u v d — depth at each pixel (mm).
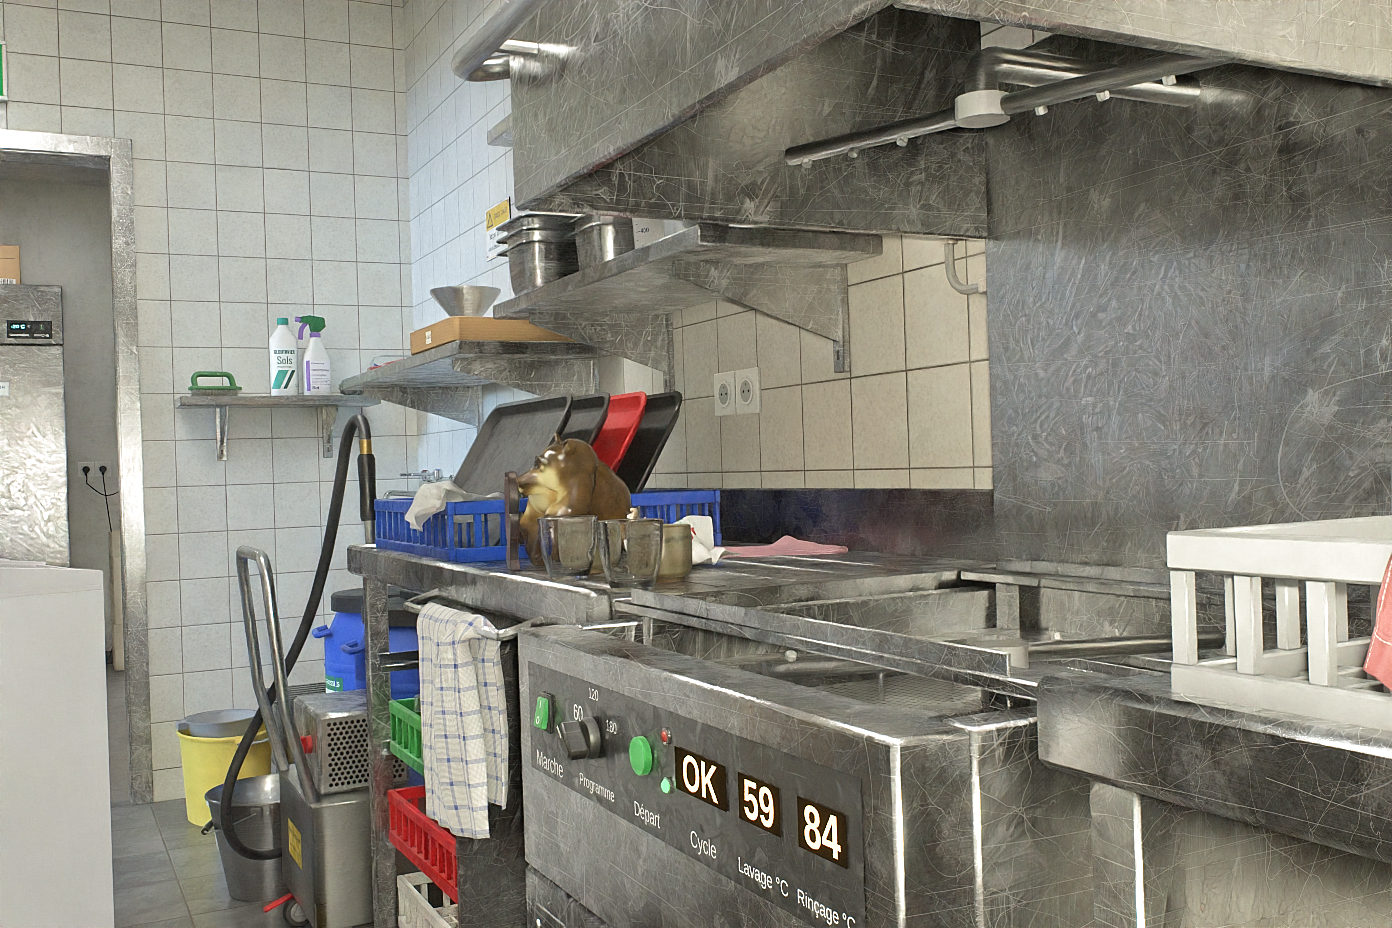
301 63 4311
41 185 7083
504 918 2022
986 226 1634
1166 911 751
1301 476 1245
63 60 3982
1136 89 1302
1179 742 681
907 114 1580
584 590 1433
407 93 4452
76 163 4090
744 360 2398
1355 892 945
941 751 774
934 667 913
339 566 4340
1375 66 974
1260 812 637
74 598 2414
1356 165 1184
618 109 1112
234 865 3067
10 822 2332
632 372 2848
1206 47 892
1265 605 1234
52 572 2389
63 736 2395
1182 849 758
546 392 2962
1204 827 875
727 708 942
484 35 1223
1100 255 1471
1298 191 1239
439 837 2164
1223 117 1314
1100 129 1465
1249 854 894
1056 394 1540
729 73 936
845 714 841
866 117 1552
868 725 804
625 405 2339
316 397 4118
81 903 2409
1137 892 744
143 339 4073
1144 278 1413
